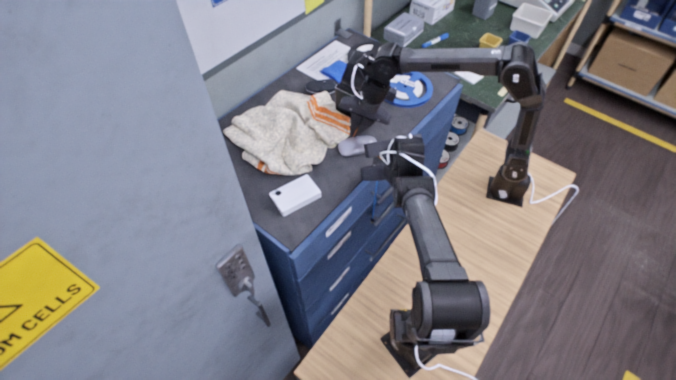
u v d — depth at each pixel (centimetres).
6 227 38.7
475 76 146.9
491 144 121.0
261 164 108.6
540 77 84.2
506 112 232.5
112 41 37.8
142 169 48.7
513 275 95.5
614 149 242.8
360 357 84.1
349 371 82.5
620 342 173.9
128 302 59.4
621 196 221.5
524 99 81.5
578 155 239.6
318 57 138.9
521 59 77.1
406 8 176.3
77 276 49.0
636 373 166.2
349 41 144.9
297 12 126.7
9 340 45.7
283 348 136.4
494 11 175.6
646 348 172.3
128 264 55.3
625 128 253.7
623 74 248.3
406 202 67.9
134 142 45.7
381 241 156.7
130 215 51.0
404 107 123.9
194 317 77.4
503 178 102.8
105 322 57.6
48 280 45.9
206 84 112.5
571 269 194.8
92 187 44.3
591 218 212.7
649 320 179.7
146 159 48.4
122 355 65.0
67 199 42.6
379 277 95.0
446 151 207.2
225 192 64.6
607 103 268.0
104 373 63.6
